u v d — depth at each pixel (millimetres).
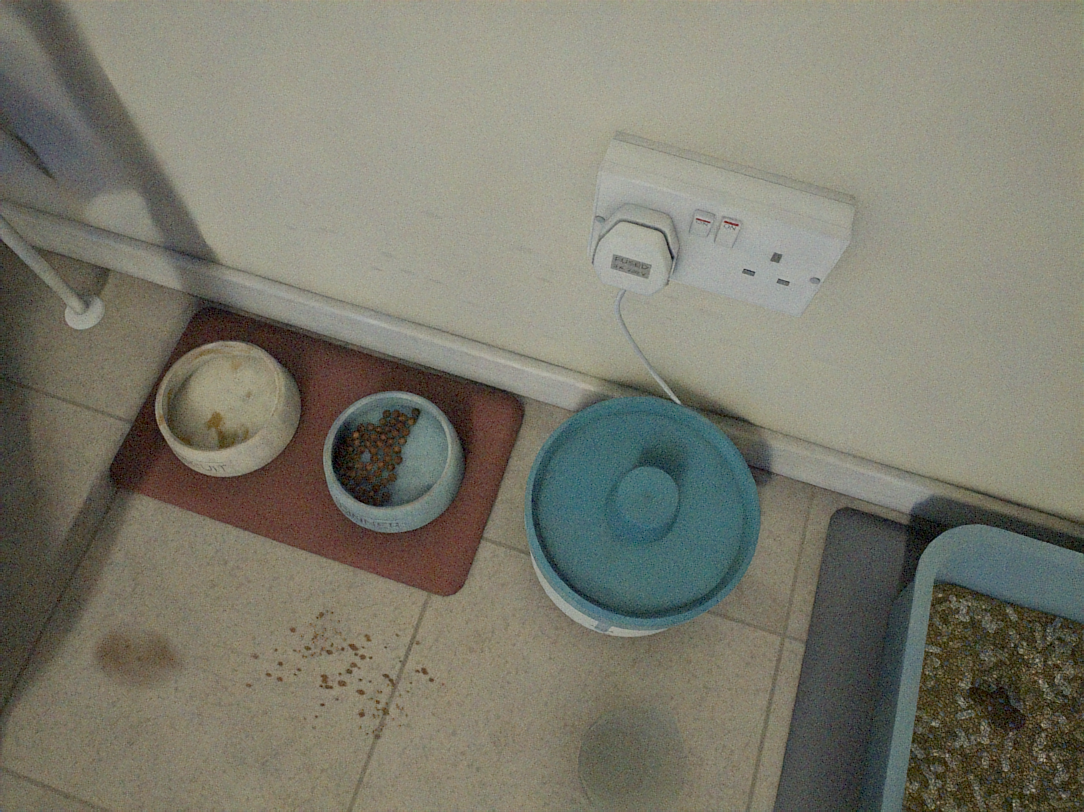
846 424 705
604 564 661
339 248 707
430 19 438
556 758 706
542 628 749
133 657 727
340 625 745
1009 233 444
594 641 746
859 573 774
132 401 826
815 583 773
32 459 798
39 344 848
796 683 736
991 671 717
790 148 441
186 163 657
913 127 402
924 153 414
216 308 867
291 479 795
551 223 575
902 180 435
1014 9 331
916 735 699
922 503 767
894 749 605
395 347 829
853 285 530
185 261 812
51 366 838
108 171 711
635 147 465
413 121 521
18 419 814
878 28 359
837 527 792
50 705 709
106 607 744
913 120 398
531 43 431
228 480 792
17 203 837
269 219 699
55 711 707
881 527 792
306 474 797
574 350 742
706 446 703
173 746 700
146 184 711
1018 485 705
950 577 745
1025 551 667
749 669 740
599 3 395
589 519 676
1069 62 343
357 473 787
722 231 464
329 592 756
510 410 822
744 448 782
